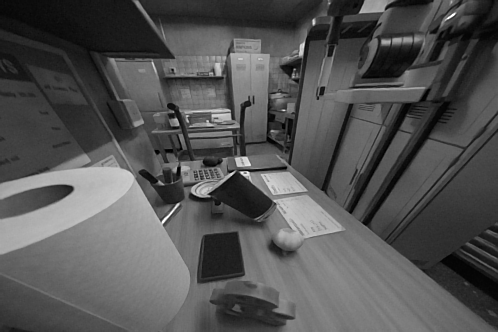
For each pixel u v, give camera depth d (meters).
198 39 2.536
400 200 0.607
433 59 0.502
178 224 0.357
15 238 0.085
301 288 0.234
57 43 0.291
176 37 2.472
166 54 0.423
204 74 2.651
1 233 0.088
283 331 0.192
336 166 1.186
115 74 0.472
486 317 0.717
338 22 0.583
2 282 0.082
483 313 0.730
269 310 0.165
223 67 2.816
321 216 0.368
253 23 2.555
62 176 0.152
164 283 0.176
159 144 1.476
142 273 0.145
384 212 0.686
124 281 0.131
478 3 0.213
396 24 0.416
